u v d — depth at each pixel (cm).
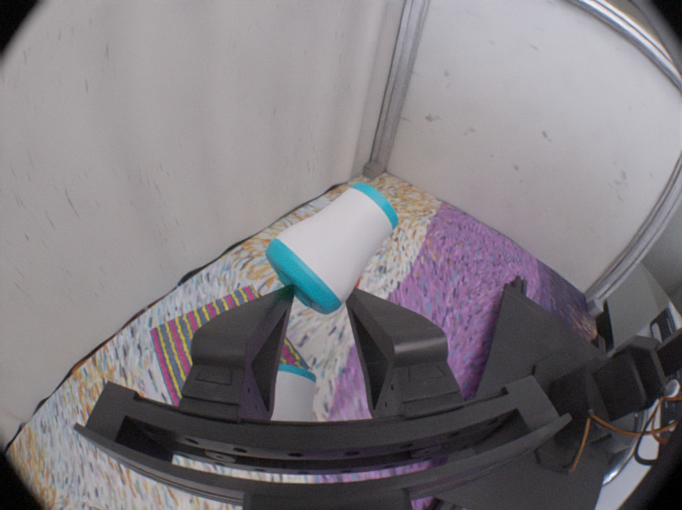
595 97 24.6
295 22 23.6
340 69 36.5
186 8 12.2
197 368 6.1
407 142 61.3
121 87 13.0
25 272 9.4
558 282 47.7
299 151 42.2
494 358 28.1
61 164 11.0
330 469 5.7
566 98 30.0
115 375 20.2
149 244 25.3
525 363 27.6
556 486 12.7
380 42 39.5
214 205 32.8
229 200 35.0
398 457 6.1
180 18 12.6
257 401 7.2
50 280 13.1
